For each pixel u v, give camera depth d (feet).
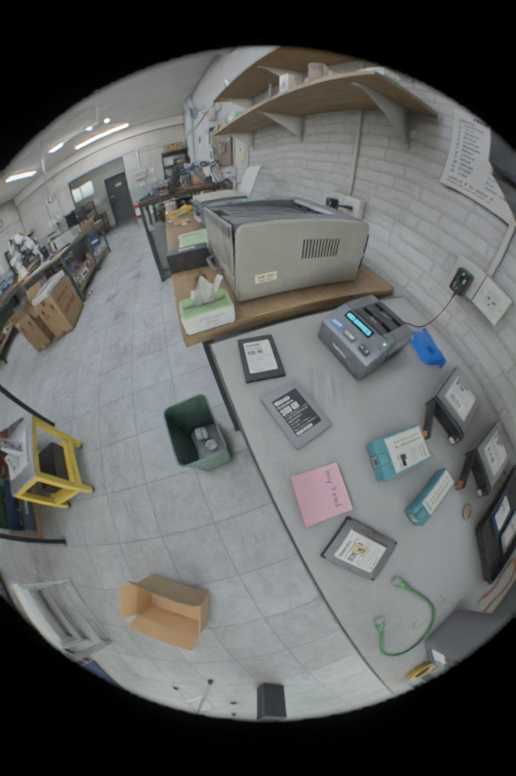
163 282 6.194
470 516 0.673
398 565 0.617
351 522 0.751
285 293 1.618
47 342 4.773
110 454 3.179
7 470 1.666
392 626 0.385
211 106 2.094
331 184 1.756
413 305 1.660
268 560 2.418
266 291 1.525
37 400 3.659
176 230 2.805
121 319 5.221
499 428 0.872
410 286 1.635
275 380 1.174
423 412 1.065
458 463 0.872
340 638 1.406
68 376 4.119
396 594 0.517
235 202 1.520
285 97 0.547
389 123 0.514
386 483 0.863
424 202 0.965
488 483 0.683
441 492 0.725
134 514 2.649
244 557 2.438
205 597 1.829
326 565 0.668
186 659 0.966
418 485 0.839
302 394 1.104
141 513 2.679
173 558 2.323
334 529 0.762
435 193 0.806
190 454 2.958
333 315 1.189
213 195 2.516
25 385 3.912
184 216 3.457
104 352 4.532
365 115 0.588
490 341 1.008
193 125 4.269
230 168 3.871
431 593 0.456
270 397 1.092
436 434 0.985
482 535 0.514
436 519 0.718
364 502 0.822
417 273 1.483
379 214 1.489
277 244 1.206
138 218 10.754
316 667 0.941
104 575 1.827
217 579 2.195
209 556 2.412
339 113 0.752
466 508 0.708
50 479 1.740
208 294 1.264
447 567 0.529
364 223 1.226
